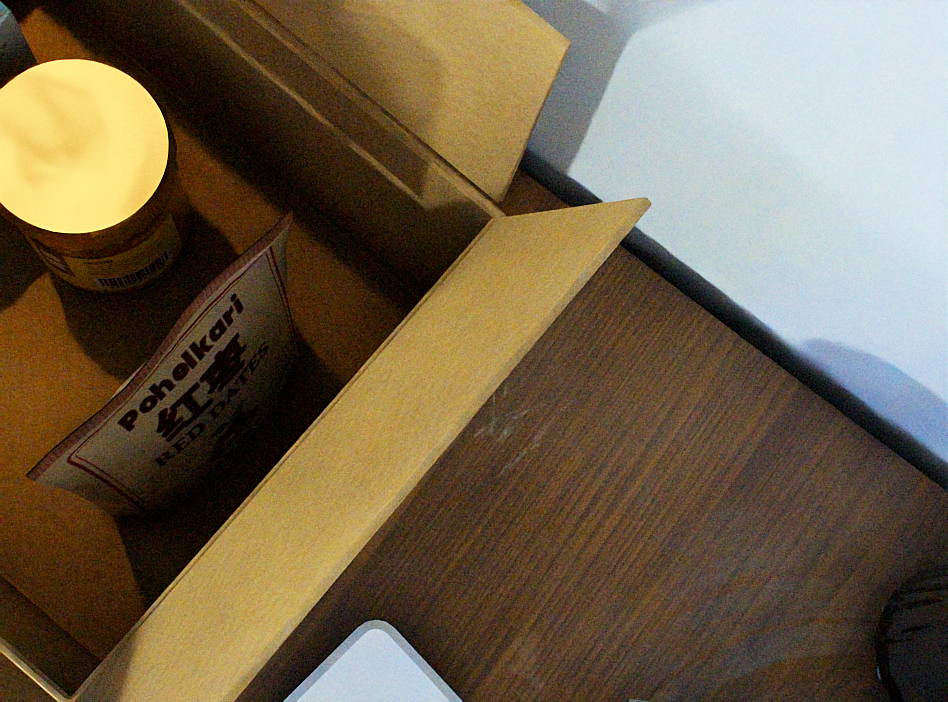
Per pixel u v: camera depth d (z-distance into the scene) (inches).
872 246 22.35
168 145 22.72
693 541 26.23
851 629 26.14
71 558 25.02
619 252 27.34
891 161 20.08
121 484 22.19
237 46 22.14
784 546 26.36
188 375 21.33
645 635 25.77
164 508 24.69
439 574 25.67
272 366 23.90
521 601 25.70
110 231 22.40
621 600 25.87
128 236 22.97
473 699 25.25
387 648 24.46
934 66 17.79
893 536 26.59
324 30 19.49
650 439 26.58
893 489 26.79
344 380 26.14
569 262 16.38
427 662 25.32
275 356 23.81
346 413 18.55
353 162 22.75
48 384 25.65
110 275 24.64
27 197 22.32
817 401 27.04
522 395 26.54
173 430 22.05
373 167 22.24
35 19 27.14
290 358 25.06
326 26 19.36
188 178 26.73
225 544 18.25
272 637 14.70
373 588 25.51
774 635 25.98
